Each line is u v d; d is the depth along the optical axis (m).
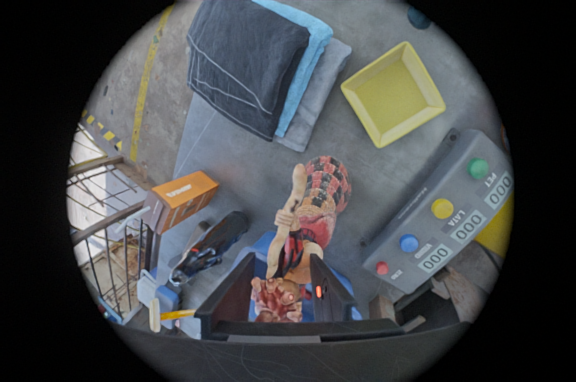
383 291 0.315
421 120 0.201
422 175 0.237
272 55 0.183
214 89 0.236
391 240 0.244
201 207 0.328
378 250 0.255
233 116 0.252
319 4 0.198
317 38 0.177
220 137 0.295
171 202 0.237
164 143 1.393
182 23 1.035
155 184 1.571
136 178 1.533
